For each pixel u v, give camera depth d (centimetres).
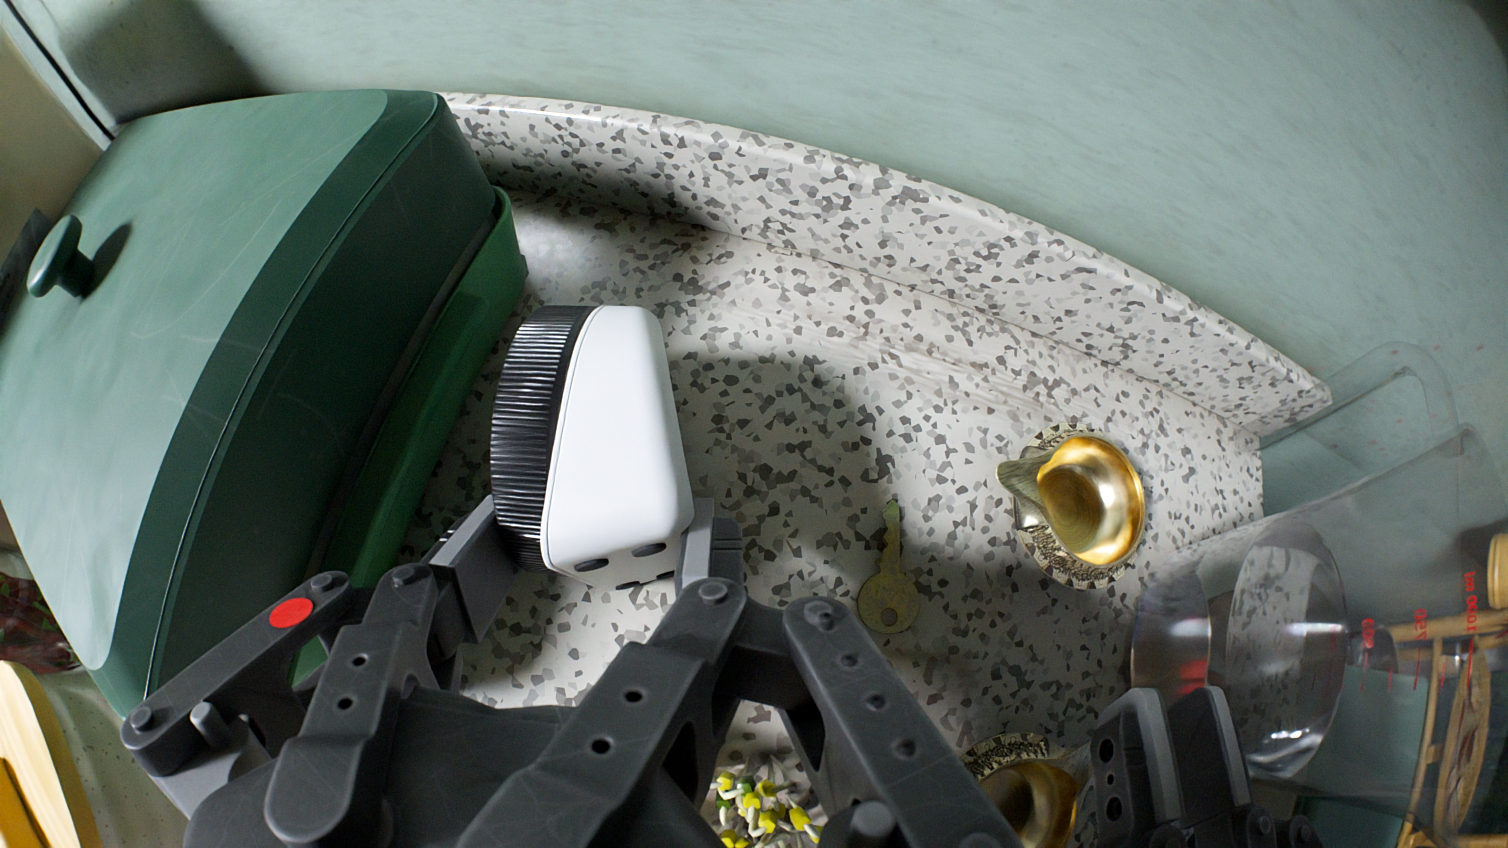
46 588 5.7
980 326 22.0
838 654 7.6
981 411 20.6
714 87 17.2
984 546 18.6
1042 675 17.0
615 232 22.8
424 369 14.7
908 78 14.6
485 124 19.4
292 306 9.8
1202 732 9.2
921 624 17.6
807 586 17.9
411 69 18.5
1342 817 10.6
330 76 19.1
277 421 10.1
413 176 12.2
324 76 19.1
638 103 18.8
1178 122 11.5
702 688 7.0
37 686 5.2
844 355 21.1
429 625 8.3
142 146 11.8
